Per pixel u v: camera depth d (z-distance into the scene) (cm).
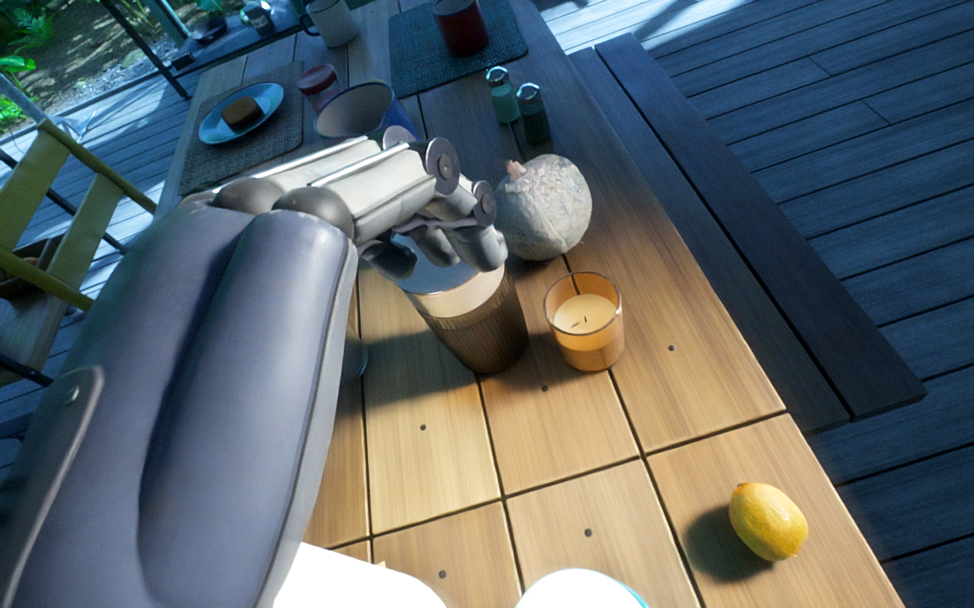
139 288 8.6
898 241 129.9
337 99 59.3
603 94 124.3
